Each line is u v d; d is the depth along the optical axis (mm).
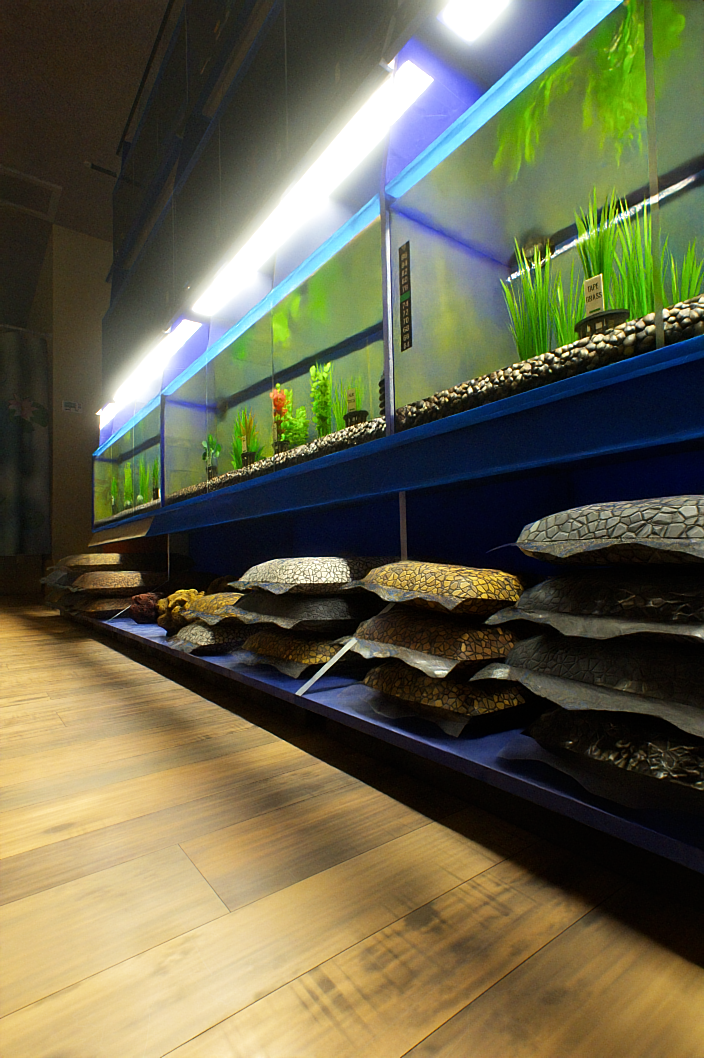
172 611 1018
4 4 2465
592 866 328
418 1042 213
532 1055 207
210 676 839
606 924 277
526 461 494
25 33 2591
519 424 524
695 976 244
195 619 1034
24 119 3067
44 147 3264
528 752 389
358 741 524
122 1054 212
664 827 281
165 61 1766
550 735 360
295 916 287
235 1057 208
